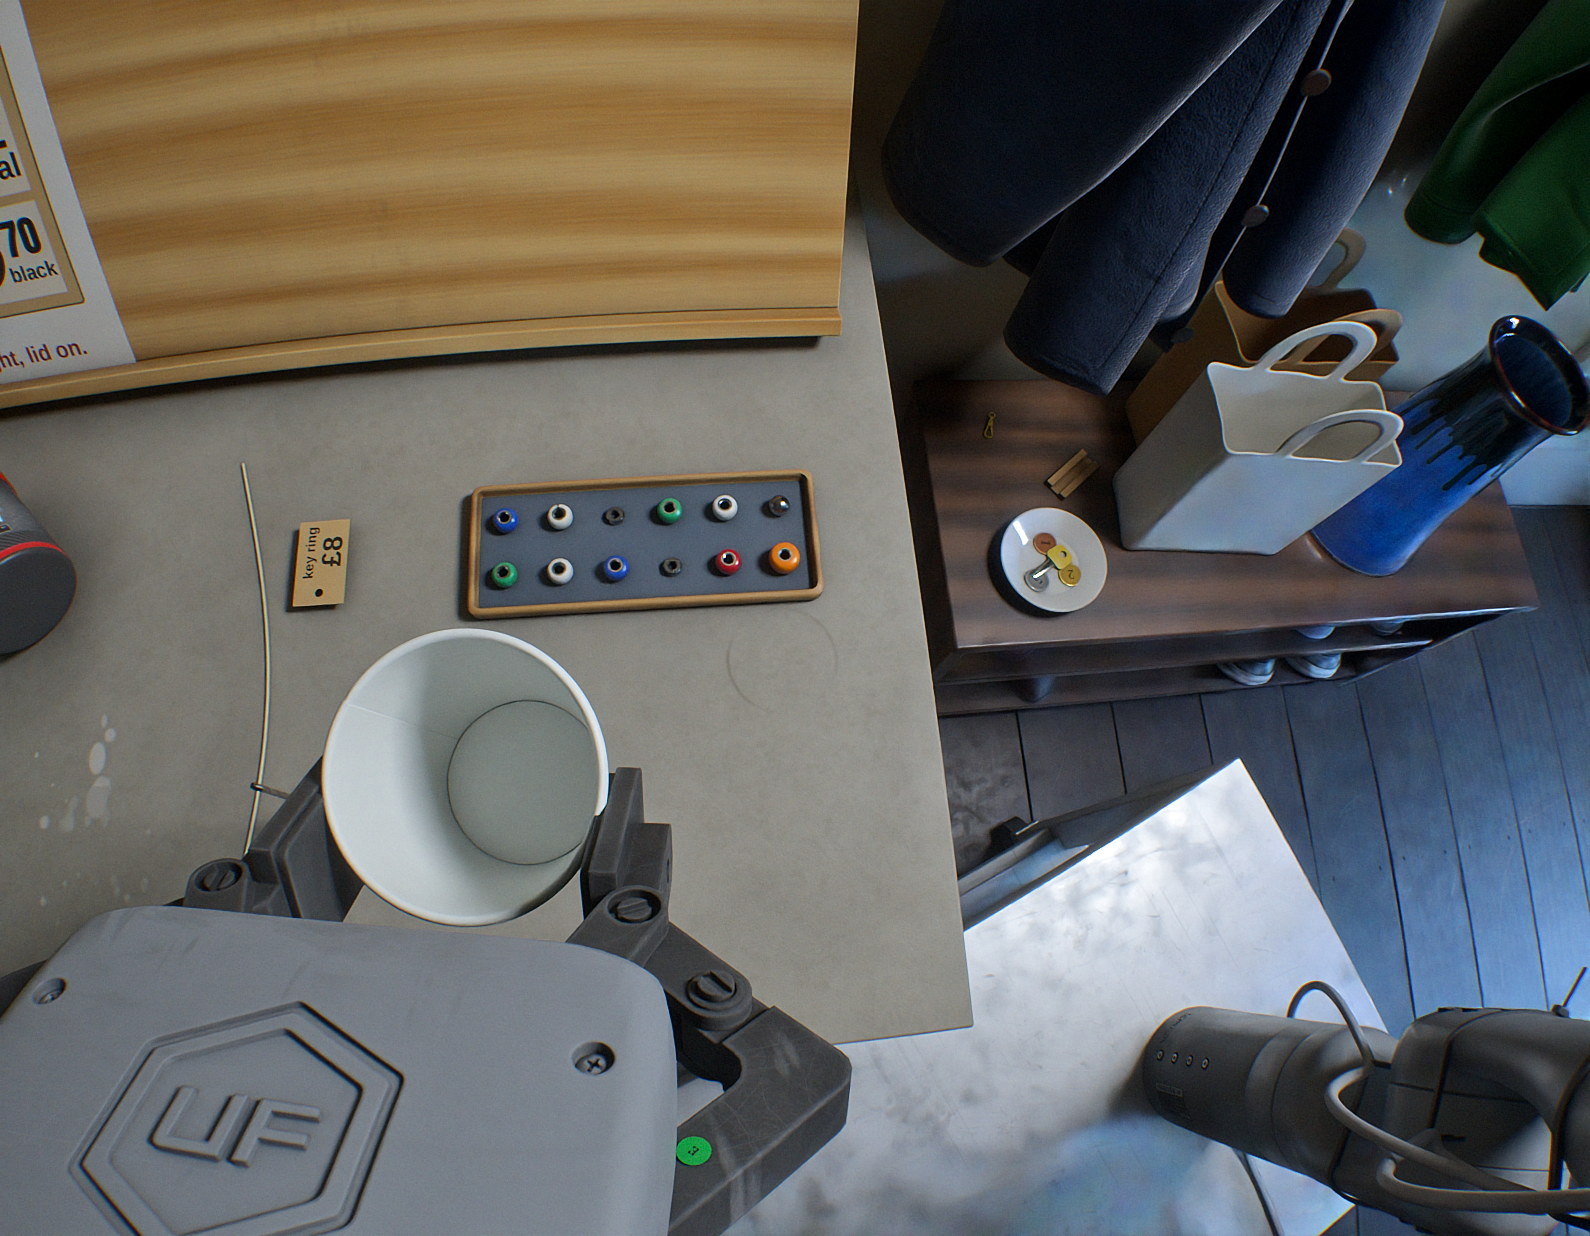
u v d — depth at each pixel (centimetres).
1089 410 96.4
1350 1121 30.2
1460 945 124.5
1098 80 42.4
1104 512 92.7
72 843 41.6
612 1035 11.3
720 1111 12.5
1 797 41.7
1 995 12.4
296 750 44.8
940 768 48.1
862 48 56.6
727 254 50.5
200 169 41.5
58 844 41.5
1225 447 70.9
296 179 43.2
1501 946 125.0
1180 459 78.8
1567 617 145.8
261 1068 9.9
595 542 49.5
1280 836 67.4
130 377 47.6
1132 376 101.4
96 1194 7.8
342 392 51.4
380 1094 9.8
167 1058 9.7
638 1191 9.5
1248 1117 46.9
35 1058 9.3
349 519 48.0
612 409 52.7
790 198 48.6
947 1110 59.0
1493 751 135.4
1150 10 37.6
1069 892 64.6
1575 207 49.8
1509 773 134.5
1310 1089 42.5
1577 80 48.9
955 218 55.2
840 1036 43.4
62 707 43.8
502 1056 10.7
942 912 45.8
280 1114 9.3
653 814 45.9
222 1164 8.5
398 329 50.5
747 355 54.7
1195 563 92.0
